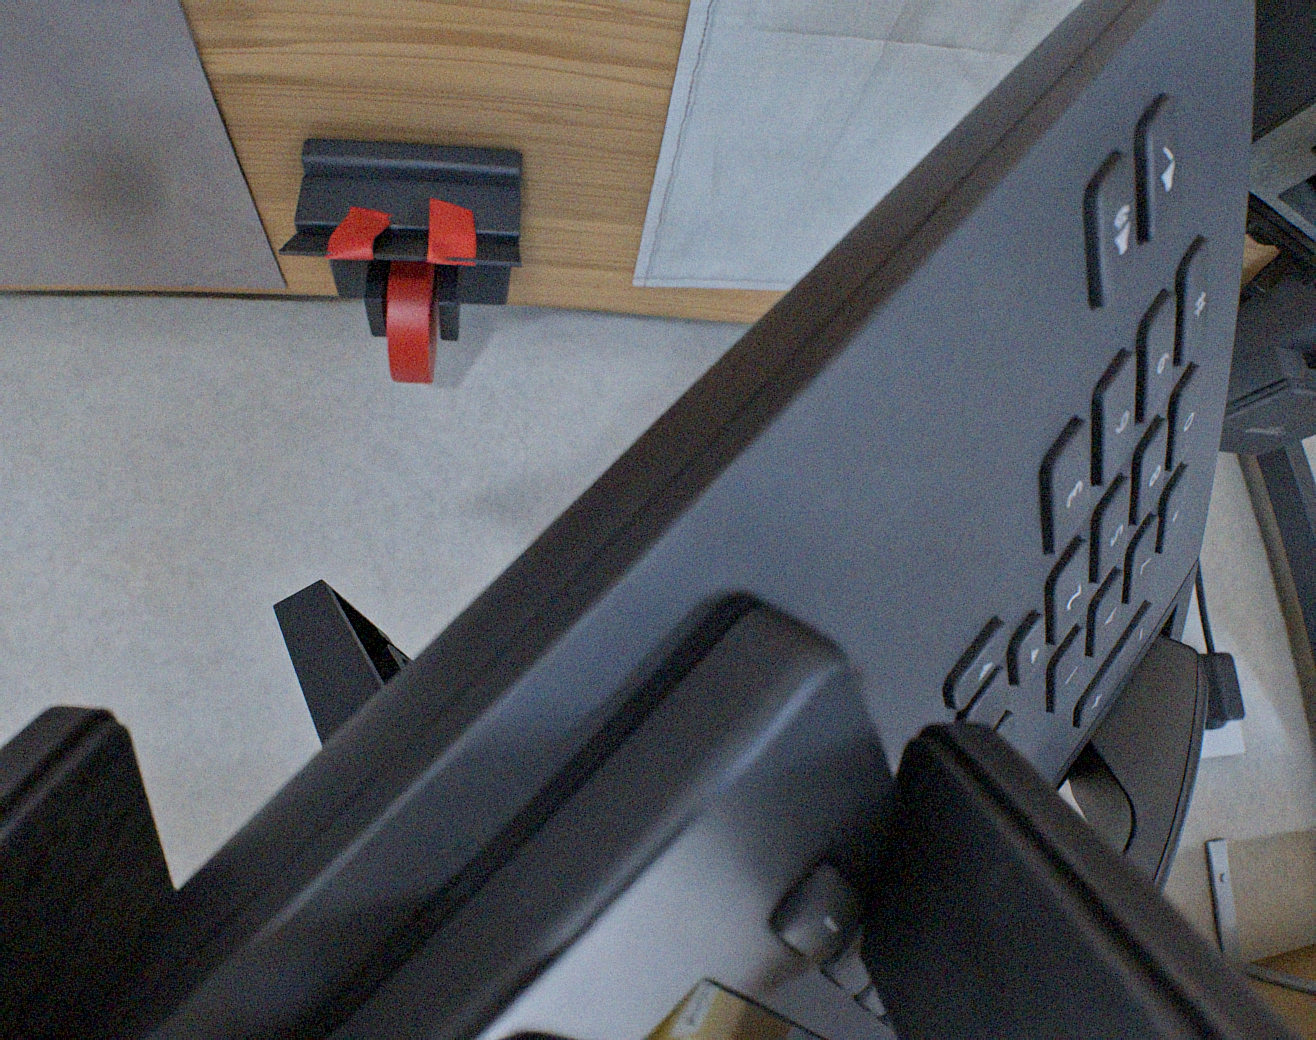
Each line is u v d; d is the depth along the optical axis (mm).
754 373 53
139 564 428
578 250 421
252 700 411
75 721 56
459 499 466
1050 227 59
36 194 353
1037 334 64
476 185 339
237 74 291
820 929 57
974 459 65
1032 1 243
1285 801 465
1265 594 523
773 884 52
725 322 535
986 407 63
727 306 477
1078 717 124
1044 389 69
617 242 413
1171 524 113
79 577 421
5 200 355
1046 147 55
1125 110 60
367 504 457
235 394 471
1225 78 73
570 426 491
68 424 451
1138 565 108
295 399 475
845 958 65
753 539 51
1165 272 78
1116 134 61
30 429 446
